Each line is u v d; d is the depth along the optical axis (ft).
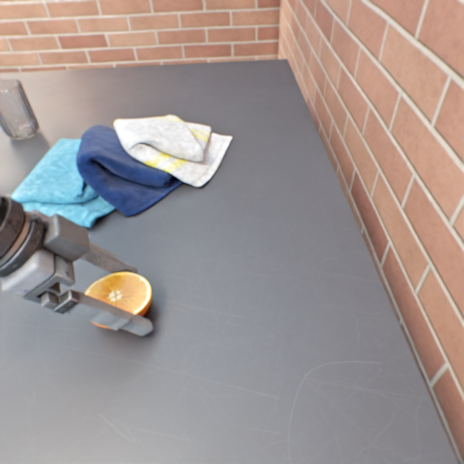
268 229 1.770
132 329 1.298
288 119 2.549
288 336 1.359
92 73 3.273
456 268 1.541
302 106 2.682
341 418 1.151
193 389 1.231
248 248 1.685
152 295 1.513
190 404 1.196
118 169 1.871
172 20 6.107
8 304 1.504
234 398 1.205
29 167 2.224
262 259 1.634
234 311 1.445
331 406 1.177
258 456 1.083
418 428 1.123
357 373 1.251
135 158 2.012
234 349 1.329
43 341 1.378
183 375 1.266
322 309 1.438
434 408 1.163
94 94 2.951
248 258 1.641
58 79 3.199
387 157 2.168
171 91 2.944
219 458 1.083
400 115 1.973
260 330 1.381
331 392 1.209
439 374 1.722
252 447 1.101
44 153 2.333
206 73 3.187
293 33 4.965
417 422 1.135
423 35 1.699
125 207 1.855
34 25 6.096
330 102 3.329
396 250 2.115
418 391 1.202
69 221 1.142
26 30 6.145
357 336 1.350
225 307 1.459
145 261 1.648
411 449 1.083
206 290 1.522
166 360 1.308
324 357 1.296
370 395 1.198
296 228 1.769
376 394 1.200
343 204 1.884
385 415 1.153
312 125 2.478
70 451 1.109
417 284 1.887
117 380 1.261
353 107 2.717
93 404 1.206
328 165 2.137
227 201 1.932
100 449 1.110
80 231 1.154
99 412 1.187
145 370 1.284
